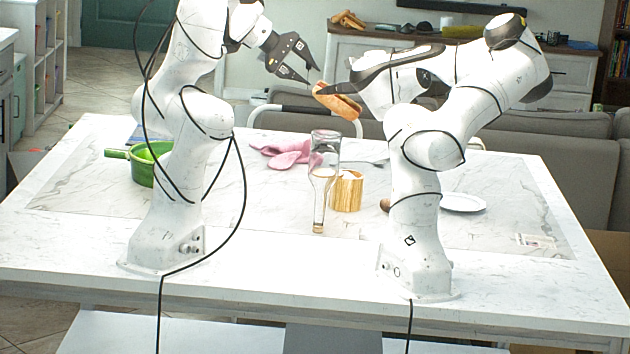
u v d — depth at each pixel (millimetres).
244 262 2495
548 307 2408
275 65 2957
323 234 2710
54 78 6855
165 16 8867
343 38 7184
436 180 2440
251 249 2575
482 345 4097
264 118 4248
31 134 6410
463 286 2478
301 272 2470
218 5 2346
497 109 2402
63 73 7117
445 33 7196
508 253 2701
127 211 2740
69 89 7570
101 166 3065
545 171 3426
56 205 2734
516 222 2930
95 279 2354
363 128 4260
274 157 3238
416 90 2768
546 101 7333
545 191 3225
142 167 2907
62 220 2643
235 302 2373
